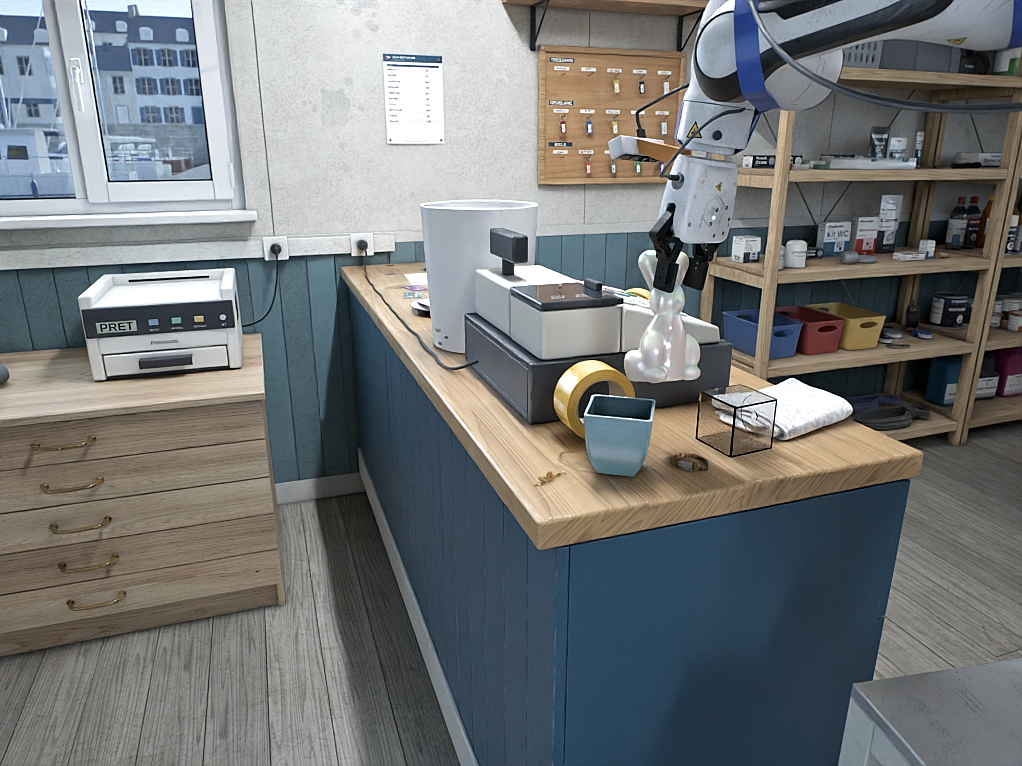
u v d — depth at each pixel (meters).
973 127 3.457
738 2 0.713
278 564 2.124
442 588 1.544
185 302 2.045
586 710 0.945
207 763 1.621
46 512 1.862
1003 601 2.205
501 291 1.258
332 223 2.577
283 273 2.565
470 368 1.415
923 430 3.262
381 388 2.110
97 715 1.756
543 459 1.002
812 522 0.988
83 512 1.893
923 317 3.701
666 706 0.995
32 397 1.907
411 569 1.926
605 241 2.961
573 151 2.782
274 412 2.698
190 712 1.769
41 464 1.825
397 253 2.684
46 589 1.917
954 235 3.369
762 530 0.960
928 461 3.199
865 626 1.094
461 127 2.634
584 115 2.755
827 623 1.061
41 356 2.284
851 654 1.102
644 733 0.996
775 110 3.059
